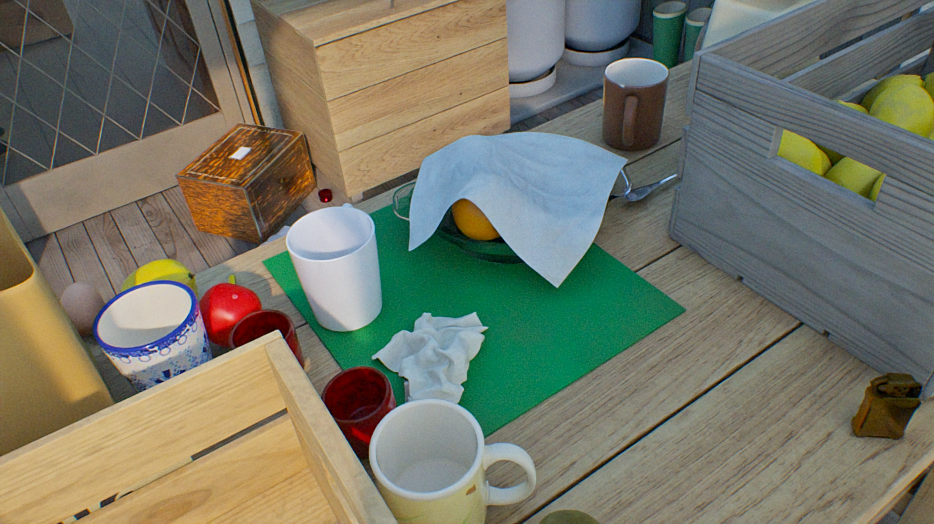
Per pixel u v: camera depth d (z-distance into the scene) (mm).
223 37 2315
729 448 594
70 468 466
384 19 2034
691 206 755
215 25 2285
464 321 707
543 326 711
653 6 2966
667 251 791
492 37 2312
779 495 559
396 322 729
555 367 669
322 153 2338
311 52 2018
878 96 788
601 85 2835
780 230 668
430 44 2188
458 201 722
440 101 2323
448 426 552
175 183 2477
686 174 741
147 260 2195
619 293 739
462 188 713
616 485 575
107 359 721
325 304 694
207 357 656
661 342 688
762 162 652
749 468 579
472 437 533
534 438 614
